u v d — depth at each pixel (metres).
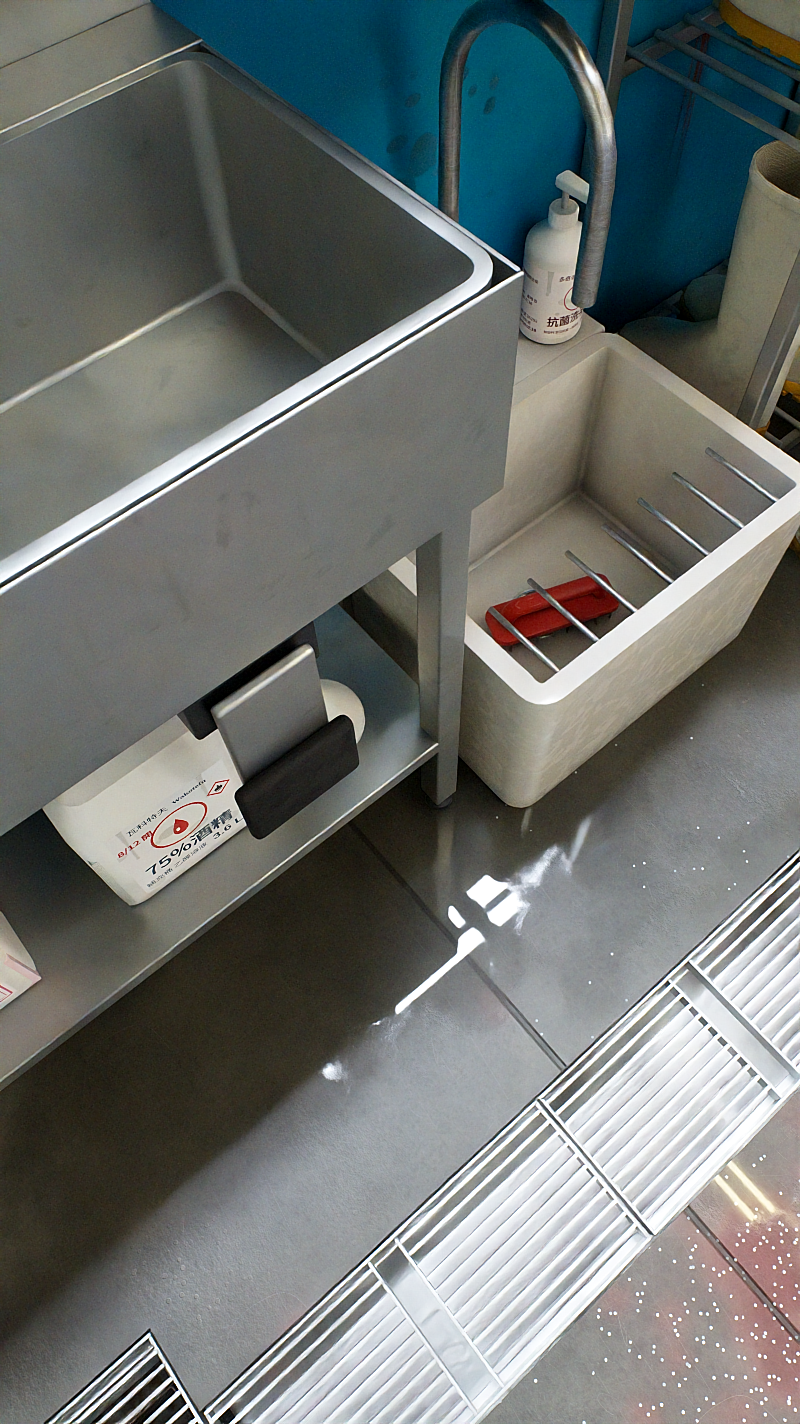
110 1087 1.188
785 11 1.058
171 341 0.824
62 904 1.066
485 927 1.265
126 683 0.610
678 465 1.342
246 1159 1.144
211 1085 1.185
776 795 1.338
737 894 1.274
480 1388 1.145
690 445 1.300
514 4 0.811
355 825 1.339
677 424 1.296
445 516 0.731
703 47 1.234
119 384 0.802
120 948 1.041
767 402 1.363
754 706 1.404
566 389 1.325
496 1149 1.141
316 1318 1.088
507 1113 1.158
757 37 1.094
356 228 0.670
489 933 1.261
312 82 0.902
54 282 0.754
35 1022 1.007
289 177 0.700
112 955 1.037
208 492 0.537
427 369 0.590
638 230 1.423
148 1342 1.083
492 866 1.304
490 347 0.617
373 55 0.925
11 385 0.788
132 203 0.753
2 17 0.688
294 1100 1.173
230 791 1.002
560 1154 1.260
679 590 1.120
